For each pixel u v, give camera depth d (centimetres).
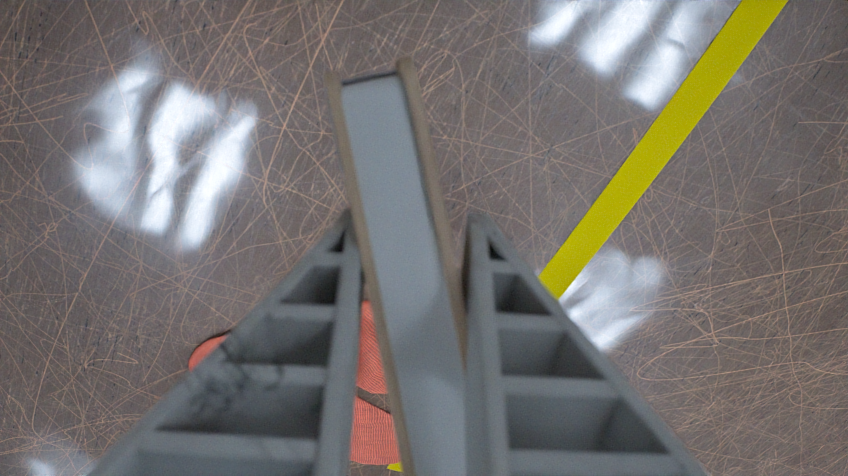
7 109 39.3
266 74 38.7
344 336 11.3
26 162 42.0
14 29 35.8
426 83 39.2
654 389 57.9
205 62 38.0
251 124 40.9
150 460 10.0
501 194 44.5
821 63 37.2
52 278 48.6
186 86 39.0
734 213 45.3
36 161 42.0
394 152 13.0
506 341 11.7
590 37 37.0
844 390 58.8
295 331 11.9
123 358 54.4
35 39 36.4
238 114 40.4
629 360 55.4
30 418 59.5
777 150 41.7
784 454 65.6
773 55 37.1
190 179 43.4
